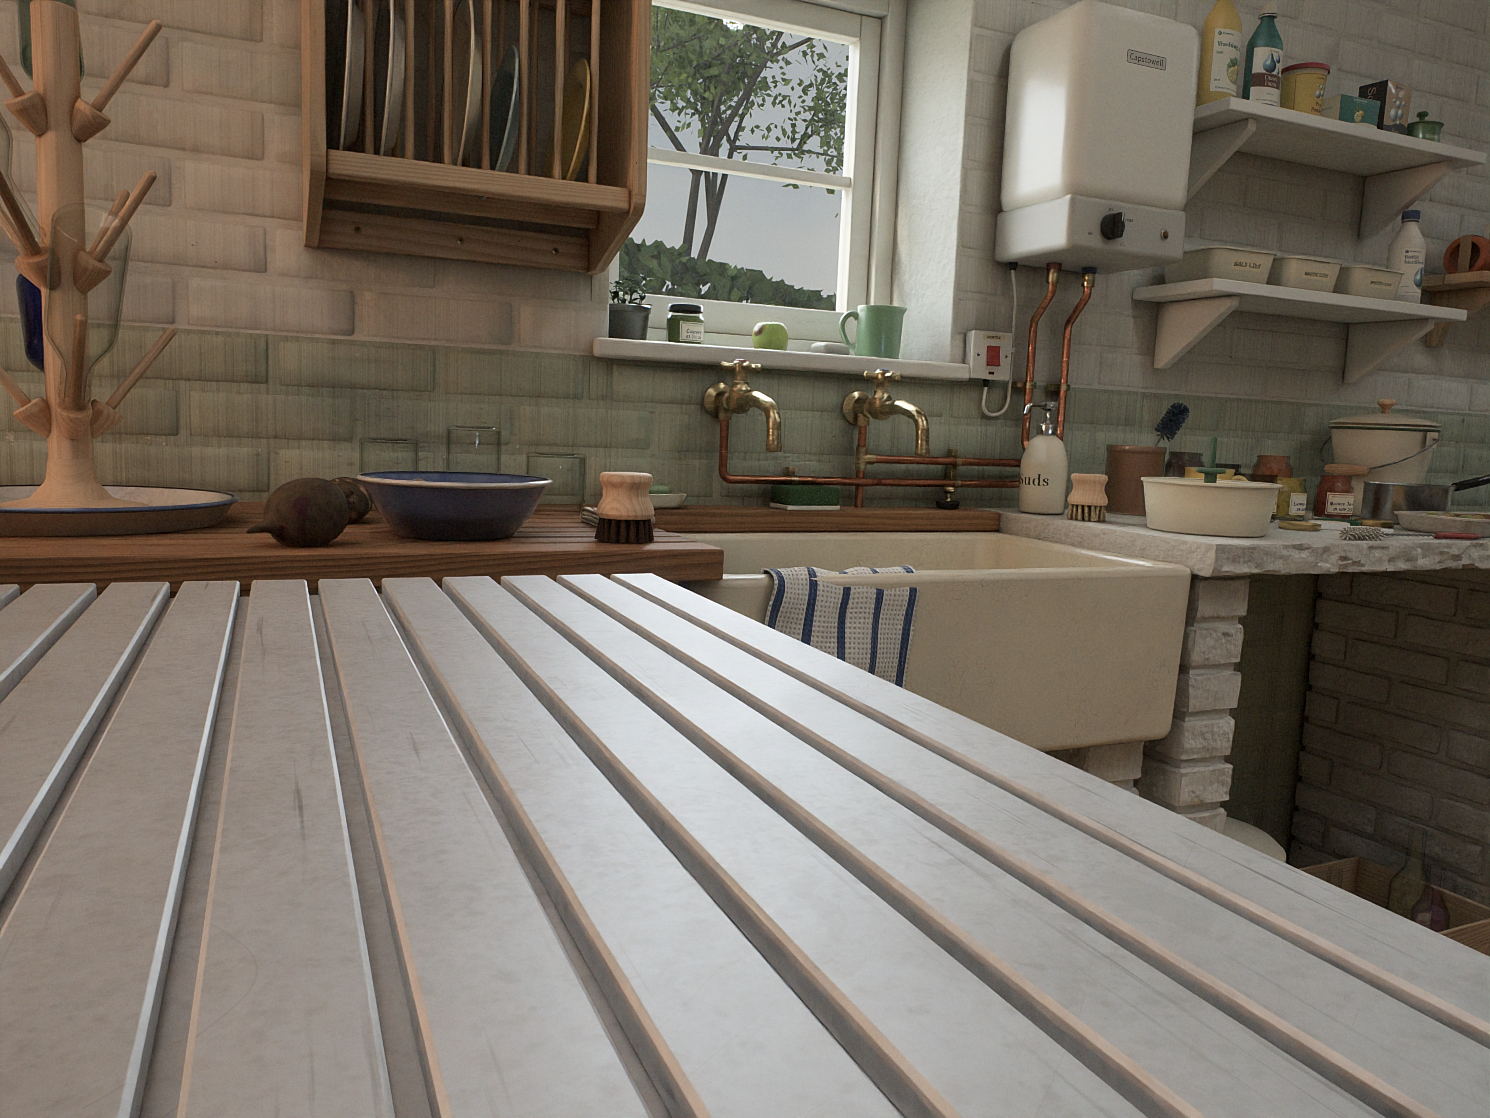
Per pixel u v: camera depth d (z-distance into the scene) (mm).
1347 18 2258
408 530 1159
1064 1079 221
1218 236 2193
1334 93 2272
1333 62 2262
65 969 246
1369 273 2126
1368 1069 229
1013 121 1901
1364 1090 227
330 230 1503
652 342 1713
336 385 1554
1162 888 316
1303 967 272
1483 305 2372
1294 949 282
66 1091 203
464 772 392
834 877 314
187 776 376
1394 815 2283
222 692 530
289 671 528
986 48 1916
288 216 1500
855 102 2096
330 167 1311
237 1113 199
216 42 1440
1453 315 2215
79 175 1144
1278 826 2502
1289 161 2247
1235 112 1922
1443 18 2374
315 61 1279
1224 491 1602
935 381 1967
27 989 237
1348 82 2283
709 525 1712
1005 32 1929
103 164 1404
